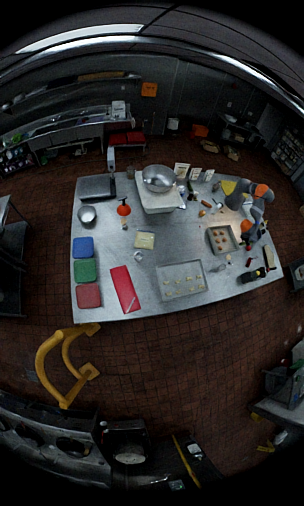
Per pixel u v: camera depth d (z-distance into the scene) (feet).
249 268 5.018
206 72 7.263
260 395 4.988
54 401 4.346
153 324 6.764
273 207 10.891
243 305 7.420
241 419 4.251
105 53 4.150
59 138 8.380
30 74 3.501
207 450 3.072
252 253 5.276
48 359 5.391
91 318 3.961
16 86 3.778
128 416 4.605
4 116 5.572
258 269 4.571
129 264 4.680
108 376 5.531
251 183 4.422
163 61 5.327
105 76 5.596
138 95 8.162
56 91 6.015
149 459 2.115
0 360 4.545
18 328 5.691
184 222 5.441
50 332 5.987
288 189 12.904
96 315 4.012
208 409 4.887
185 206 5.646
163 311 4.244
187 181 6.294
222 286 4.676
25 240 7.607
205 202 5.803
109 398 5.005
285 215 10.826
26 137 7.566
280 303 7.582
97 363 5.741
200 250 5.086
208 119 12.792
